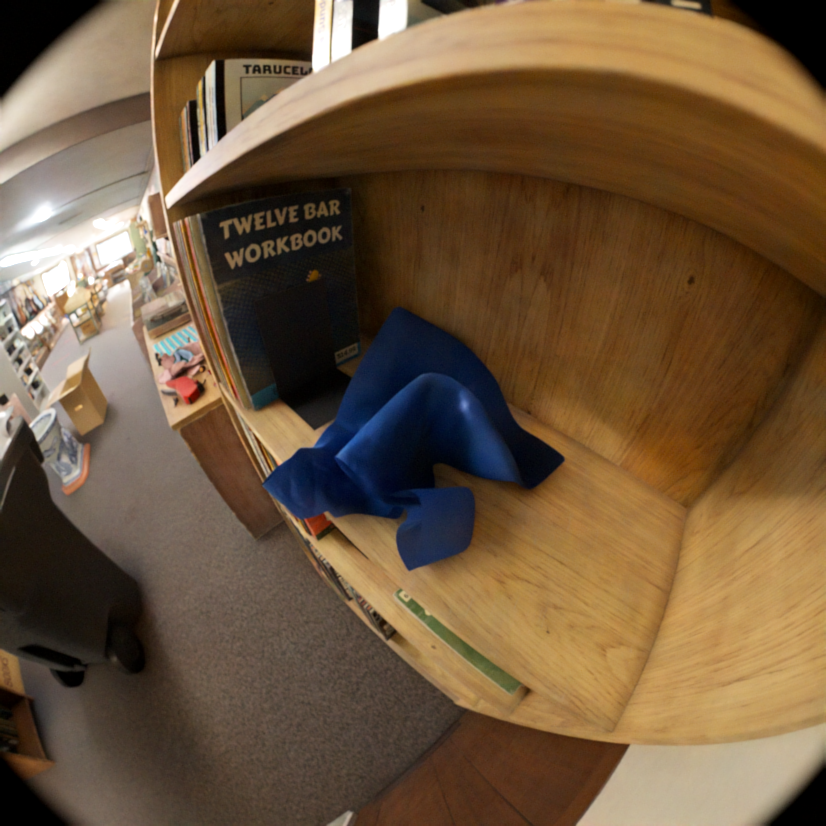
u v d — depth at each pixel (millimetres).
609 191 217
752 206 51
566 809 138
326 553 642
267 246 337
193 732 676
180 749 590
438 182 352
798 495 111
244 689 893
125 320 4201
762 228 67
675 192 101
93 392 1980
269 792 561
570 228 280
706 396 256
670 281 232
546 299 352
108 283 7472
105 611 746
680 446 305
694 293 219
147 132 848
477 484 367
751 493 183
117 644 725
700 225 177
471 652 468
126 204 2868
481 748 483
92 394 1947
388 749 782
